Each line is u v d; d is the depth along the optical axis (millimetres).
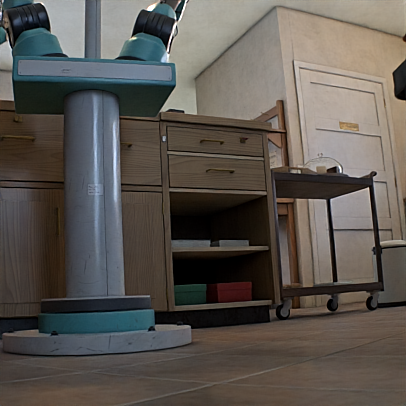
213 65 5706
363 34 4981
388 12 4715
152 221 2208
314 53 4661
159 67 1586
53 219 2042
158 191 2245
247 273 2604
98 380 837
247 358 1049
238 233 2695
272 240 2427
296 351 1110
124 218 2157
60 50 1629
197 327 2258
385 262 3029
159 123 2303
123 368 986
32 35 1588
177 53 5456
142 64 1574
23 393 717
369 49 4975
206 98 5848
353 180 2825
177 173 2293
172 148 2304
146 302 1500
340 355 975
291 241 4256
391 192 4746
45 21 1626
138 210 2187
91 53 1622
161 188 2252
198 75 6046
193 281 2885
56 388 761
